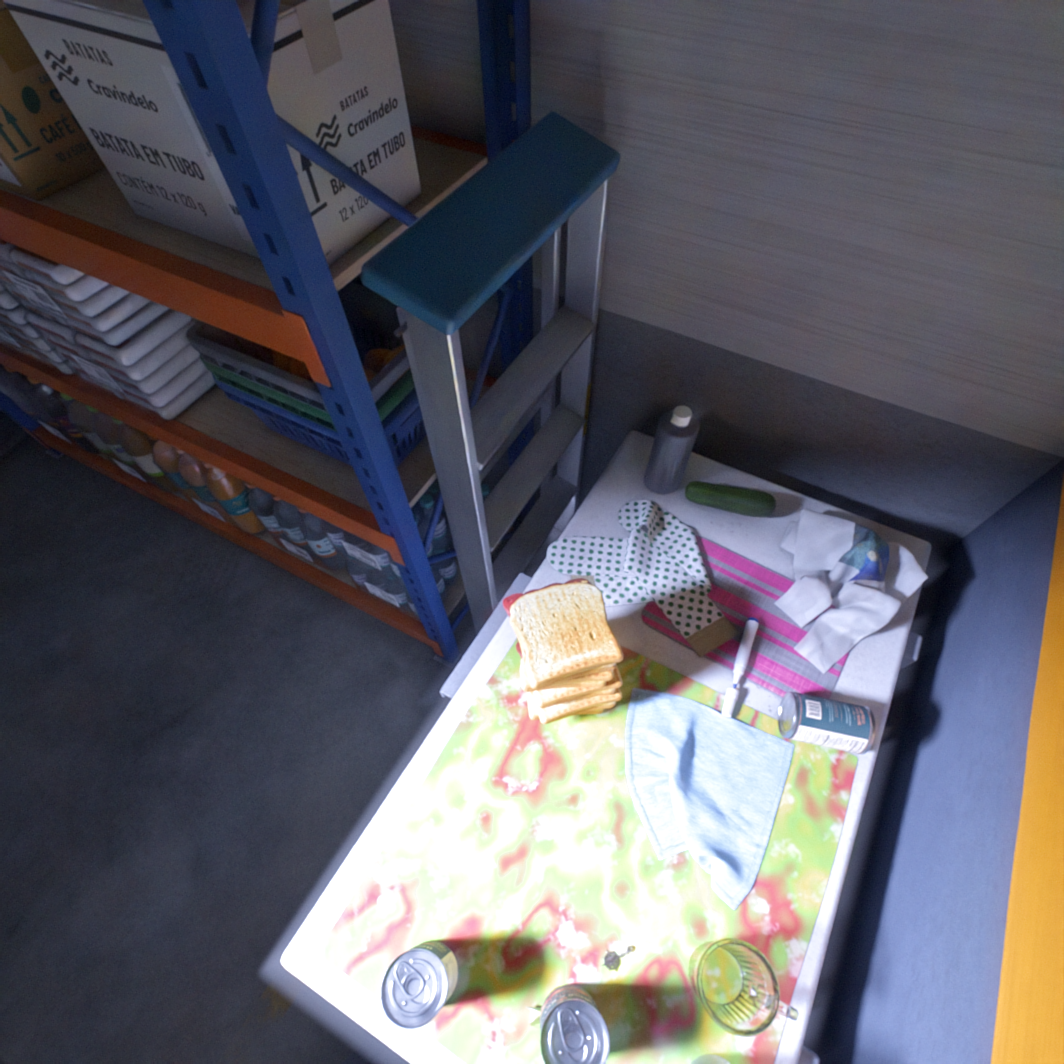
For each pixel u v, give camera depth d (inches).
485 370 45.10
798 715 30.29
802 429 42.63
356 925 27.79
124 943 55.20
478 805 30.51
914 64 24.99
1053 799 23.31
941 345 33.31
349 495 47.48
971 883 25.40
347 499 47.27
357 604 68.91
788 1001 26.18
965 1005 22.71
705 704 33.20
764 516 38.55
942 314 32.01
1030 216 27.06
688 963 26.90
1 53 29.49
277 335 29.57
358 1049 44.94
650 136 32.02
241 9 22.62
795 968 26.79
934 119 26.02
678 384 44.96
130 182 30.45
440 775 31.32
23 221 33.04
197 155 26.45
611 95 31.37
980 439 36.62
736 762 31.47
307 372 45.82
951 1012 23.20
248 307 28.78
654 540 38.80
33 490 83.39
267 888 57.36
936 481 40.57
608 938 27.43
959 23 23.52
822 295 34.31
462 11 31.71
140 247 30.99
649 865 28.99
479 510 37.64
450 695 34.45
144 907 56.66
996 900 23.64
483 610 52.33
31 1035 51.89
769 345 38.57
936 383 35.16
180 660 69.80
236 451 50.08
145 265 30.37
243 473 50.37
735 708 33.06
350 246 30.55
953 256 29.67
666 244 36.48
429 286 24.65
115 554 77.66
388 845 29.57
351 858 29.34
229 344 45.02
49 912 56.59
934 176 27.55
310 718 66.07
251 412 52.45
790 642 35.09
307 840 59.55
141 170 29.24
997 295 30.09
